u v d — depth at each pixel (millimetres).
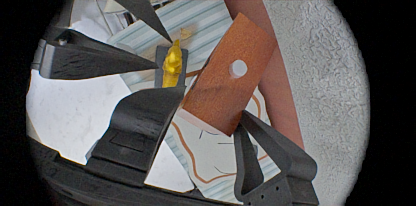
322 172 390
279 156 75
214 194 599
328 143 316
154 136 56
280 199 65
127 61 101
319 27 206
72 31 96
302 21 231
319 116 309
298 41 265
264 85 494
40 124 451
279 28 294
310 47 245
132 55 115
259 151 562
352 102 210
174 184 608
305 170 68
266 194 75
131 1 78
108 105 472
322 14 187
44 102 433
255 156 109
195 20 393
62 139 481
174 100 79
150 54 404
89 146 505
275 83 423
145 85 425
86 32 396
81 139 492
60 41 69
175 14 382
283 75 367
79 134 486
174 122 473
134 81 420
